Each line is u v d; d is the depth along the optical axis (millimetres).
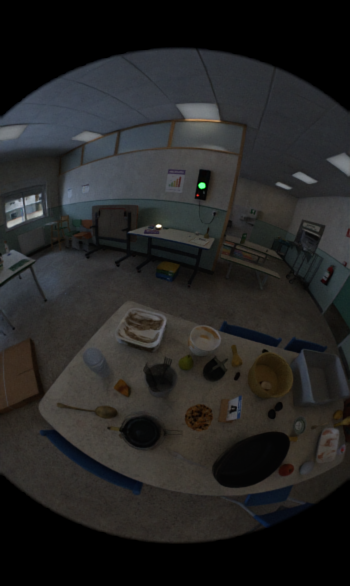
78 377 430
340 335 1416
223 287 2325
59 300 1547
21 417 366
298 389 417
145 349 547
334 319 1694
